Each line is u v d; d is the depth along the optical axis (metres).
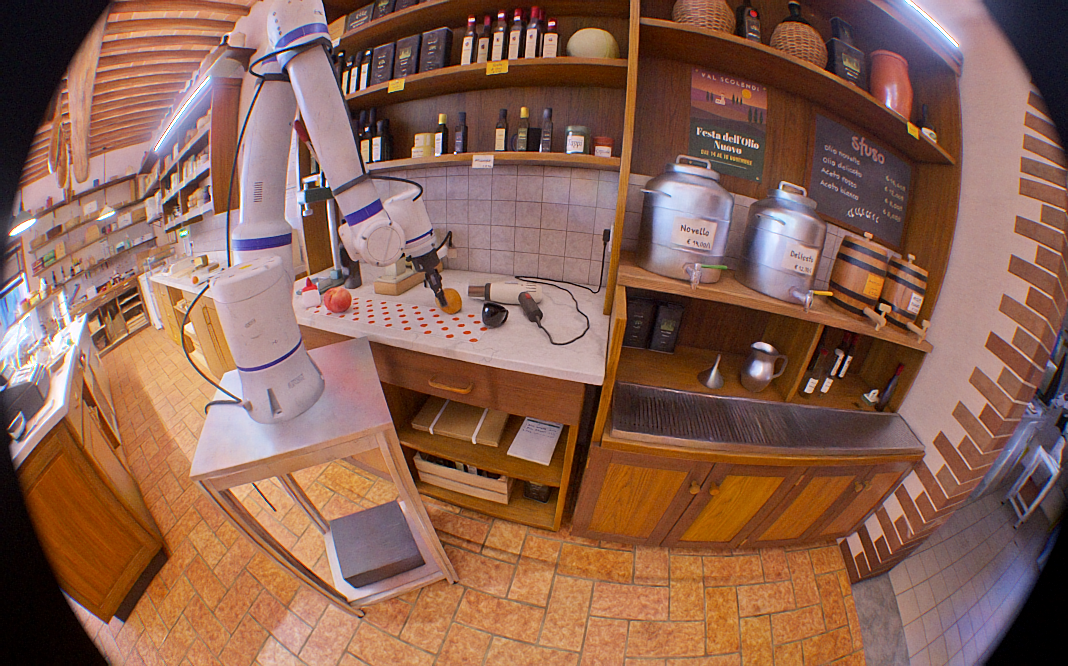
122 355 1.415
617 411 0.822
